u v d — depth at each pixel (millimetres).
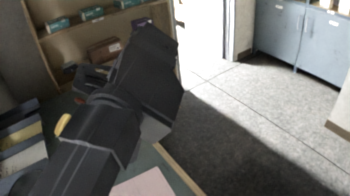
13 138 650
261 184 1419
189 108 2184
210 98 2278
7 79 1351
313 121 1828
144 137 181
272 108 2047
